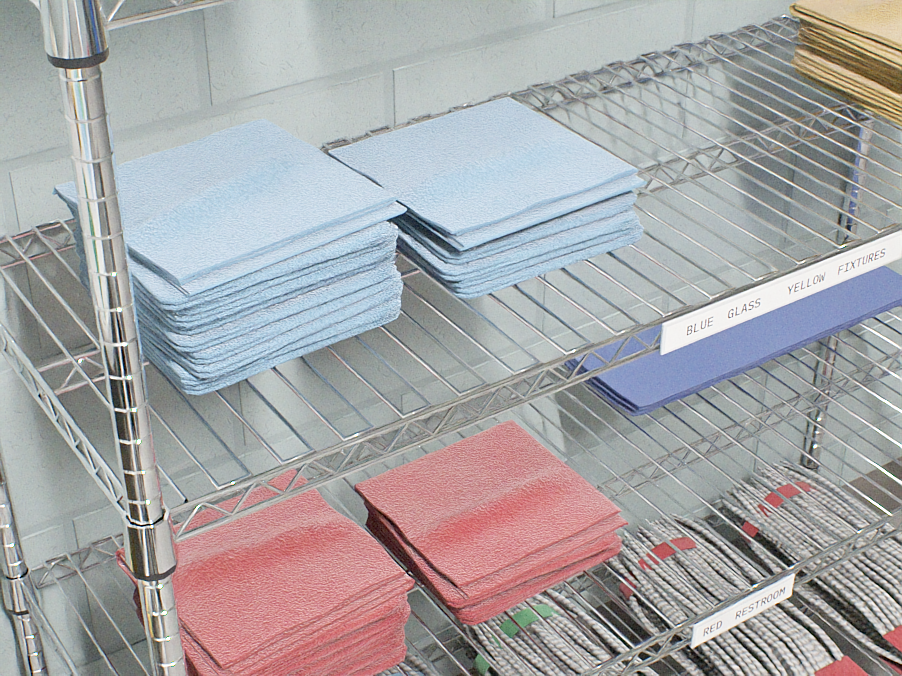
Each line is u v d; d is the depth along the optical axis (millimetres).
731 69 1817
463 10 1550
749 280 2029
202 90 1425
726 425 2154
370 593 1389
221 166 1238
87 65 834
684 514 2203
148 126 1410
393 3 1498
